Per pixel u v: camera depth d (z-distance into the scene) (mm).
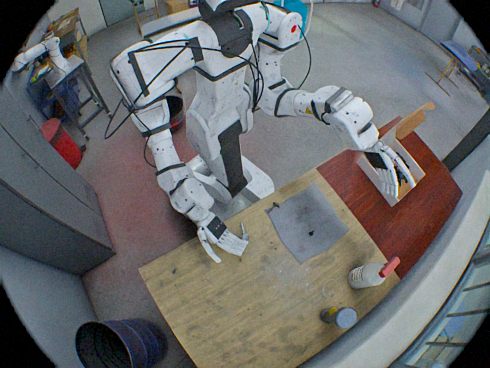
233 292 760
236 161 1079
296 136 2138
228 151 976
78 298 1271
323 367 564
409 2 3517
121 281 1514
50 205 913
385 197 921
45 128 1546
